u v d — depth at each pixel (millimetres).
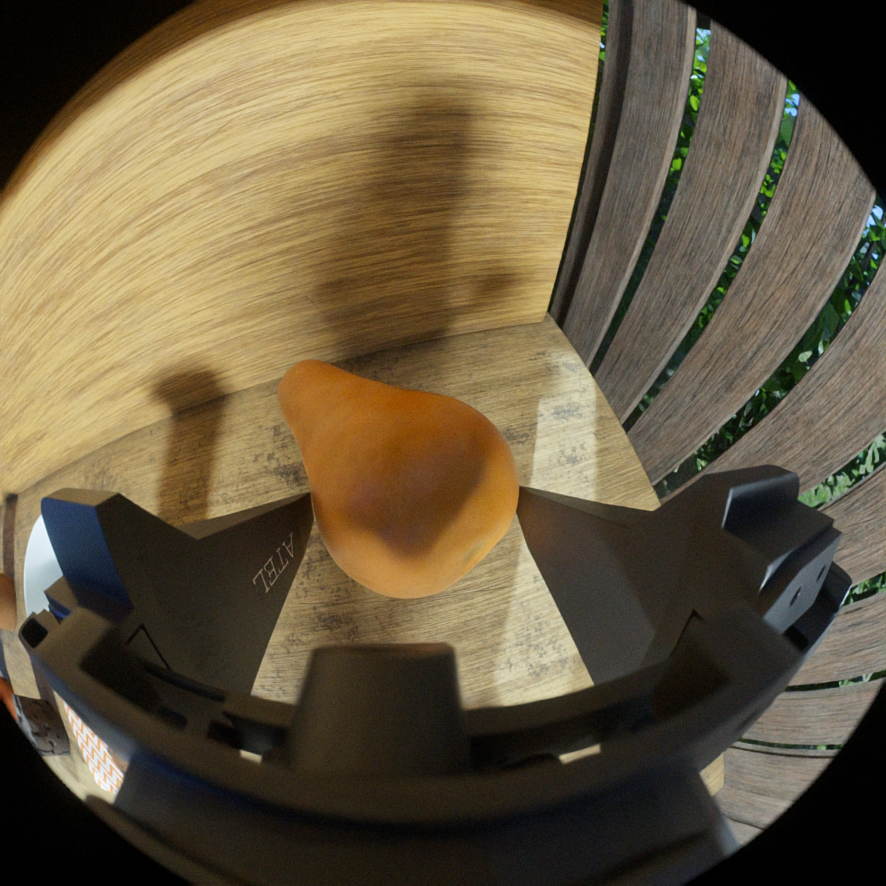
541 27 66
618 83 181
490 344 309
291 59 70
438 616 197
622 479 241
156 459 251
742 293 197
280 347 262
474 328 312
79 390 185
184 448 257
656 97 145
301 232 181
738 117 78
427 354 303
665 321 319
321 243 194
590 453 253
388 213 189
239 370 266
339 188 162
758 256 159
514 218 213
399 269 234
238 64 58
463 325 305
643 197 264
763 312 180
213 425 269
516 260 251
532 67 99
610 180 298
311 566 212
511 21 64
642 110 176
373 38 71
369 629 192
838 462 121
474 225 213
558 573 81
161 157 87
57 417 186
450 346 308
